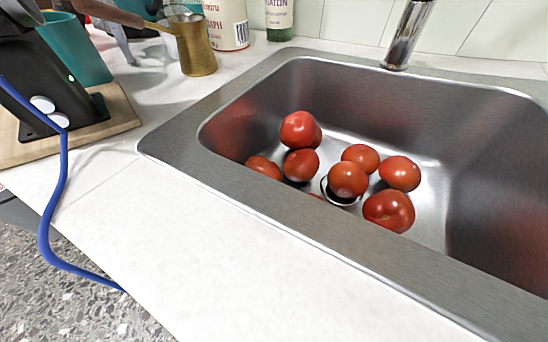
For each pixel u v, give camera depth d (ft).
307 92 1.631
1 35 0.690
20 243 3.726
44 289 3.222
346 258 0.523
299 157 1.277
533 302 0.464
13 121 0.907
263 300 0.474
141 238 0.581
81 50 1.064
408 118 1.377
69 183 0.724
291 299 0.474
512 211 0.849
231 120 1.117
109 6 0.801
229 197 0.658
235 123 1.156
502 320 0.443
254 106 1.261
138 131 0.920
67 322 2.936
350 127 1.634
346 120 1.615
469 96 1.159
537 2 1.150
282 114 1.636
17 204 3.091
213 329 0.440
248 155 1.397
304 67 1.502
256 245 0.561
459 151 1.313
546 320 0.445
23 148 0.789
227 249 0.556
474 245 0.942
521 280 0.708
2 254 3.612
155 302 0.477
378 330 0.434
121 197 0.678
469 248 0.961
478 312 0.450
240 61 1.445
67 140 0.779
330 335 0.429
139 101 1.099
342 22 1.594
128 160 0.796
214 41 1.521
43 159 0.808
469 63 1.319
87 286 3.217
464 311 0.450
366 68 1.329
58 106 0.796
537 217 0.754
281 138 1.313
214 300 0.476
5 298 3.176
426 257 0.524
